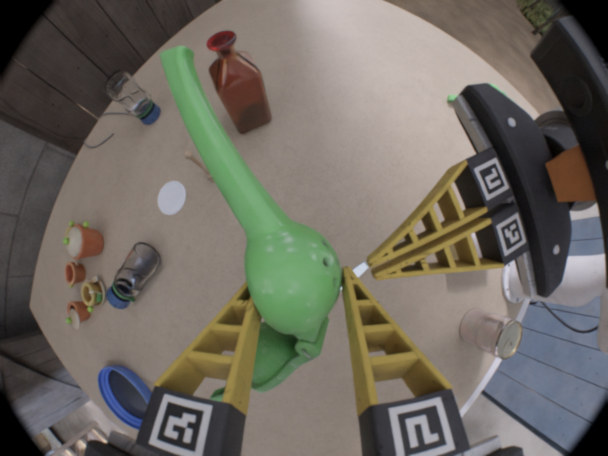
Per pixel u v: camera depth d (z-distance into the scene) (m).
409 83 0.391
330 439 0.321
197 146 0.094
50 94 0.241
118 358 0.330
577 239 0.531
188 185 0.365
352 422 0.326
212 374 0.071
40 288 0.338
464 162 0.088
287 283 0.085
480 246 0.106
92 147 0.371
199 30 0.409
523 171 0.075
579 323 0.379
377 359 0.064
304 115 0.379
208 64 0.394
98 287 0.331
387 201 0.365
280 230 0.097
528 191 0.076
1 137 0.158
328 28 0.407
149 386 0.326
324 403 0.331
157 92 0.387
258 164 0.369
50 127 0.293
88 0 0.157
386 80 0.390
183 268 0.352
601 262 0.132
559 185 0.061
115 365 0.320
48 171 0.359
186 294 0.348
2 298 0.251
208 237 0.357
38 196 0.352
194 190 0.365
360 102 0.383
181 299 0.347
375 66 0.394
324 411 0.329
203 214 0.361
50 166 0.360
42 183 0.352
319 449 0.318
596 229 0.425
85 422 0.911
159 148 0.373
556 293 0.215
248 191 0.096
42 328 0.325
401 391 0.333
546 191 0.072
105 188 0.365
